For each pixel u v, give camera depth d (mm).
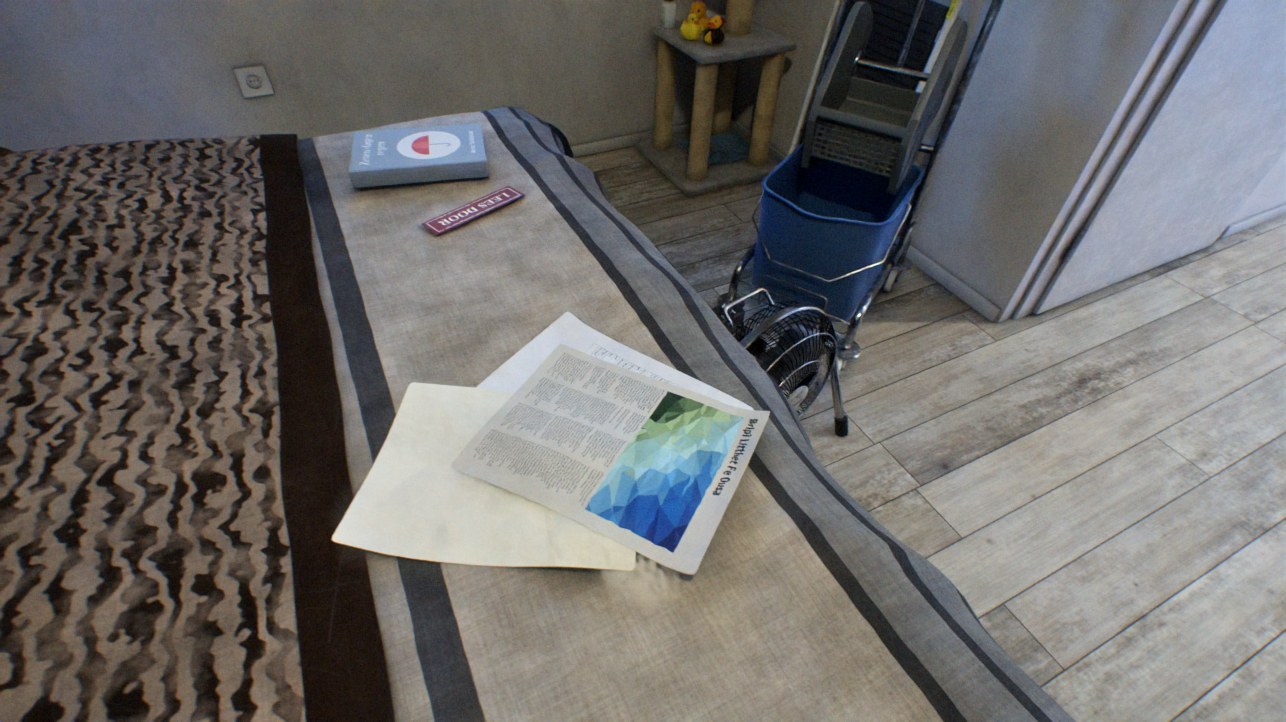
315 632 501
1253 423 1492
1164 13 1203
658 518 595
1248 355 1666
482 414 699
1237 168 1729
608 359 772
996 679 506
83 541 523
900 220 1533
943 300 1807
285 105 1860
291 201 991
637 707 493
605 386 736
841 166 1627
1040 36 1416
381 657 498
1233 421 1495
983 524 1277
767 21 2220
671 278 869
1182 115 1405
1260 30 1324
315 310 803
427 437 675
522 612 542
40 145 1665
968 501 1316
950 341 1680
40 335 698
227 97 1783
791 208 1393
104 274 786
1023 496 1328
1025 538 1256
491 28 1979
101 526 535
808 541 590
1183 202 1712
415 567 569
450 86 2035
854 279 1444
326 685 475
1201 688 1058
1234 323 1762
